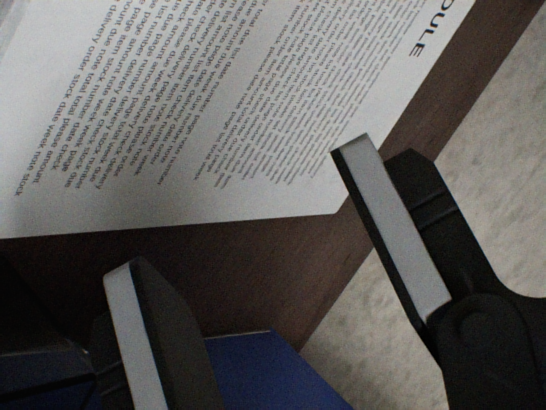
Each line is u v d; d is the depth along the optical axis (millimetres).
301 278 728
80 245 513
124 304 170
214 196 521
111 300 172
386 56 549
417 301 149
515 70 778
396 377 835
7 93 370
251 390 651
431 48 579
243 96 480
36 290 511
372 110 579
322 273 748
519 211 779
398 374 834
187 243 586
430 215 161
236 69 462
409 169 167
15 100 376
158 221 500
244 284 671
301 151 553
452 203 160
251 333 718
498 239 788
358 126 580
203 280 628
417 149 722
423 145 724
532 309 146
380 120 594
